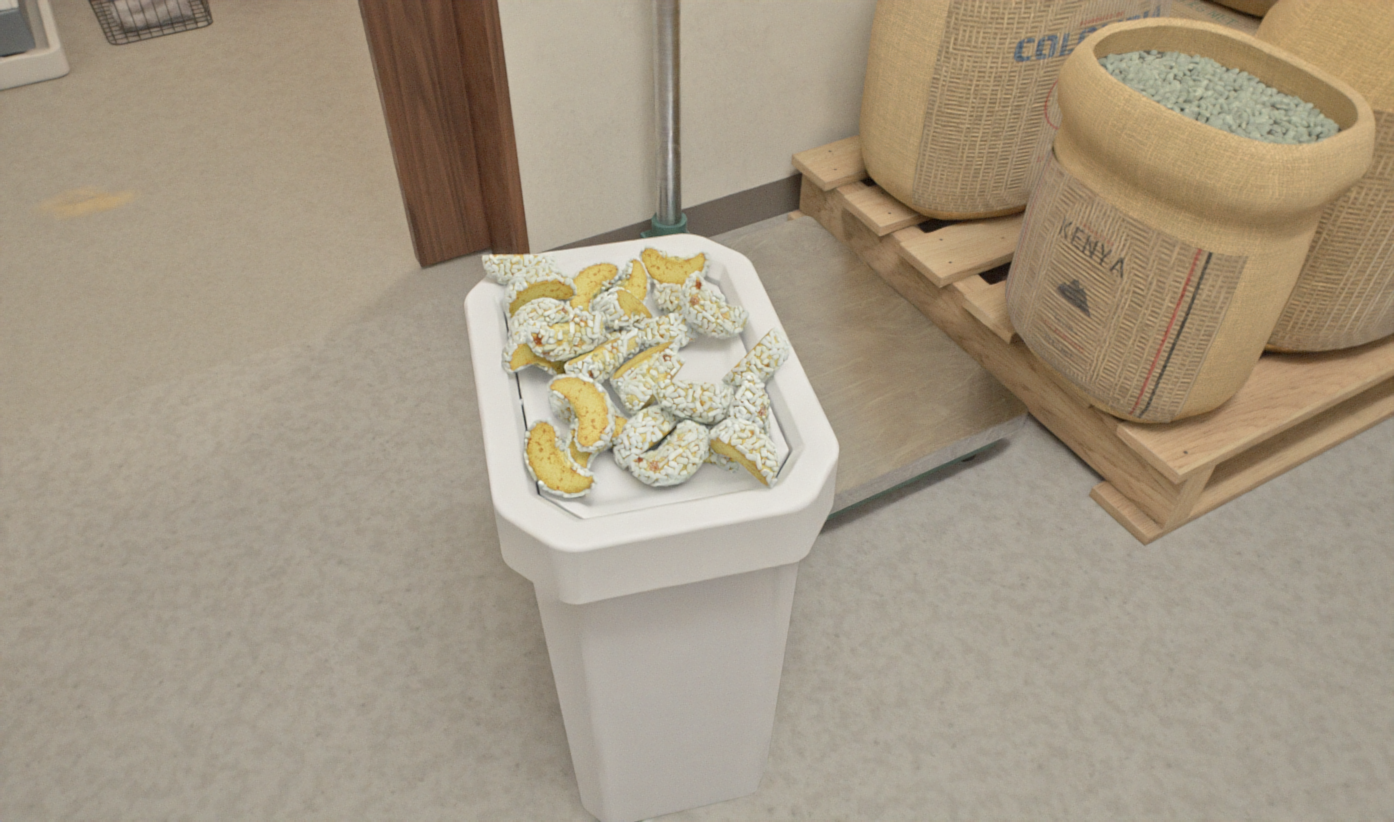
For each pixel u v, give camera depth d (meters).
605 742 0.891
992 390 1.316
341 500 1.310
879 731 1.086
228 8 2.354
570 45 1.380
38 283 1.628
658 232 1.572
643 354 0.803
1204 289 1.054
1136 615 1.189
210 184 1.832
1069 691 1.119
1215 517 1.293
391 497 1.314
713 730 0.922
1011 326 1.354
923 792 1.038
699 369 0.828
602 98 1.455
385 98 1.441
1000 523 1.286
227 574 1.228
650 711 0.872
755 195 1.709
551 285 0.834
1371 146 0.989
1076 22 1.310
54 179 1.842
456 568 1.235
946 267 1.445
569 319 0.821
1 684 1.123
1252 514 1.297
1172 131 0.992
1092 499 1.314
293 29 2.277
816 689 1.121
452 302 1.596
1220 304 1.060
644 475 0.717
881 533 1.274
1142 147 1.017
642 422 0.732
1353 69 1.077
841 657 1.149
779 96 1.607
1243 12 1.574
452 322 1.561
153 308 1.584
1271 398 1.258
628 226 1.619
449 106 1.495
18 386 1.459
